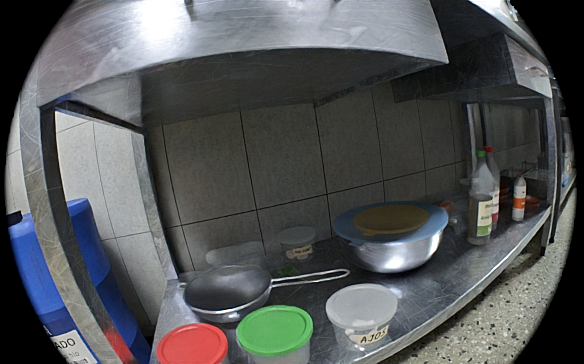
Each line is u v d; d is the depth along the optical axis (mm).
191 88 337
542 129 1554
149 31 176
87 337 191
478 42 443
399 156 971
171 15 180
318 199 882
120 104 302
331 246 806
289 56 280
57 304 295
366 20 240
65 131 583
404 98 802
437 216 562
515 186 618
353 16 234
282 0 209
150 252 728
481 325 516
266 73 342
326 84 479
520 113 1377
